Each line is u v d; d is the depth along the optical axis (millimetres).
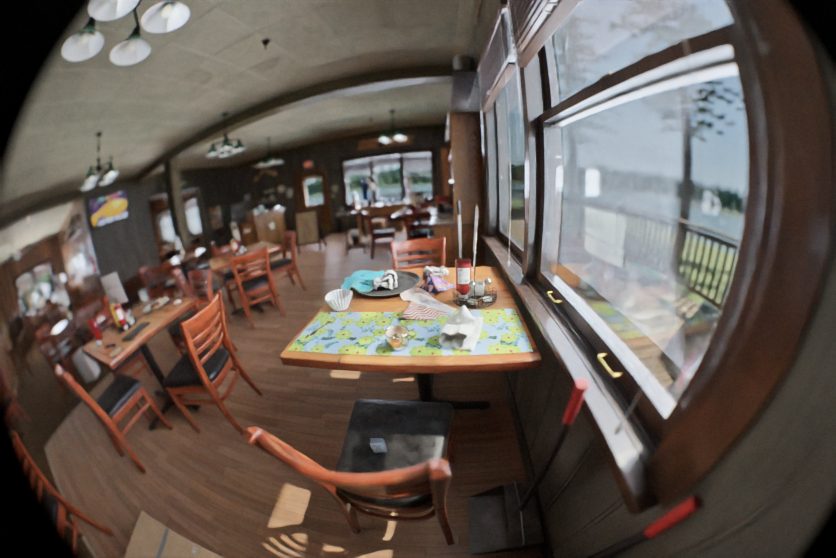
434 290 1248
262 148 5730
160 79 944
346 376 1756
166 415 1081
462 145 2017
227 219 6884
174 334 1405
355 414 893
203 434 1058
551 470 732
